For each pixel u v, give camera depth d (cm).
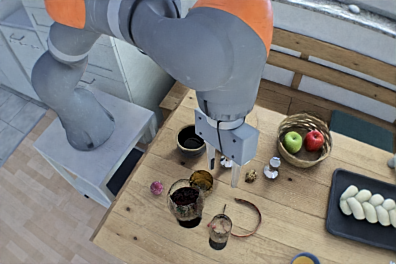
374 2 105.2
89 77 140.5
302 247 75.4
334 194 85.2
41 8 109.4
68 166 104.3
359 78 127.5
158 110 178.1
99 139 108.4
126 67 126.1
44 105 216.9
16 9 147.1
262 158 95.2
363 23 104.0
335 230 77.7
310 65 136.0
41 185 170.4
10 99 224.3
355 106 145.8
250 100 39.5
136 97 145.3
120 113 120.7
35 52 146.1
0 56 172.7
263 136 101.0
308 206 83.5
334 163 92.7
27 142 193.1
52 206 161.1
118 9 40.3
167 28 31.7
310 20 119.3
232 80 34.6
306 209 82.9
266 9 32.3
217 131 43.9
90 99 99.6
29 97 224.2
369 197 77.8
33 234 148.9
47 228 151.8
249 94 38.5
